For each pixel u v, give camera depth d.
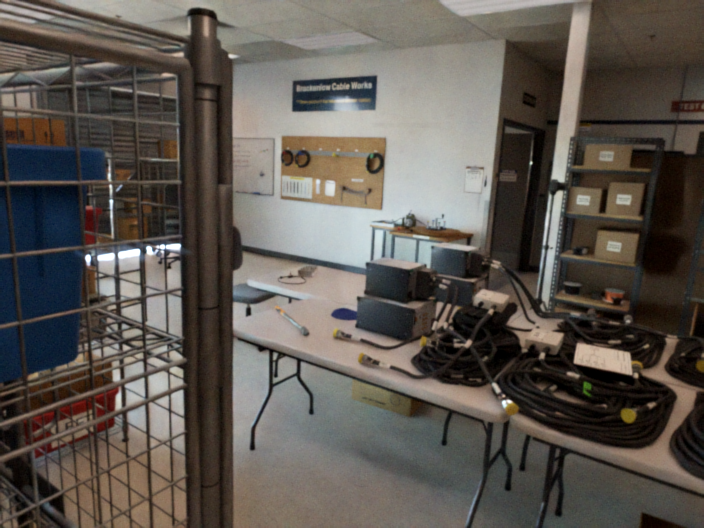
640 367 2.106
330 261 7.597
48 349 0.454
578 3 4.334
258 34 6.021
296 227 7.890
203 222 0.482
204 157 0.470
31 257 0.424
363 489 2.524
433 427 3.151
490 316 2.290
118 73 0.570
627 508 2.476
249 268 7.333
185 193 0.464
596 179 4.500
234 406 3.294
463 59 6.004
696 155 4.054
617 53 6.135
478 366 2.140
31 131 2.259
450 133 6.228
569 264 4.733
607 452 1.625
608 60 6.542
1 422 0.368
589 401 1.960
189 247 0.475
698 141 6.585
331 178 7.345
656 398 1.886
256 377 3.741
